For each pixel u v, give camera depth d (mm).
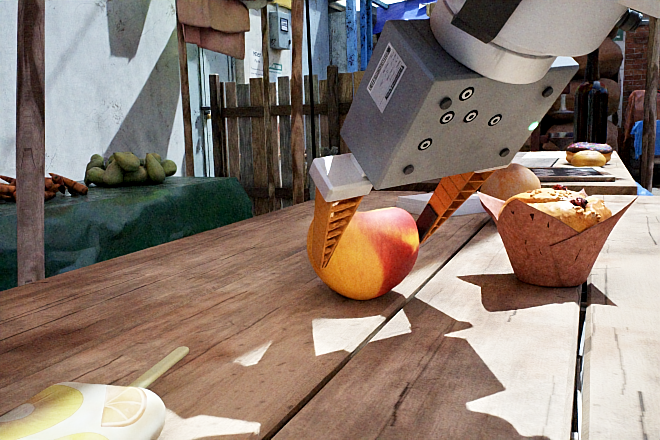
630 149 9175
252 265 539
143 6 4199
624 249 560
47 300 445
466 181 386
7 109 3255
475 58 270
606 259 522
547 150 3059
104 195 2158
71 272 531
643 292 422
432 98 272
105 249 1966
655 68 3918
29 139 1040
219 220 2613
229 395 278
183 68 3647
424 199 805
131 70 4114
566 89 2633
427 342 336
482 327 358
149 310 413
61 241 1808
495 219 463
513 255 449
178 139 4607
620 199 897
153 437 224
